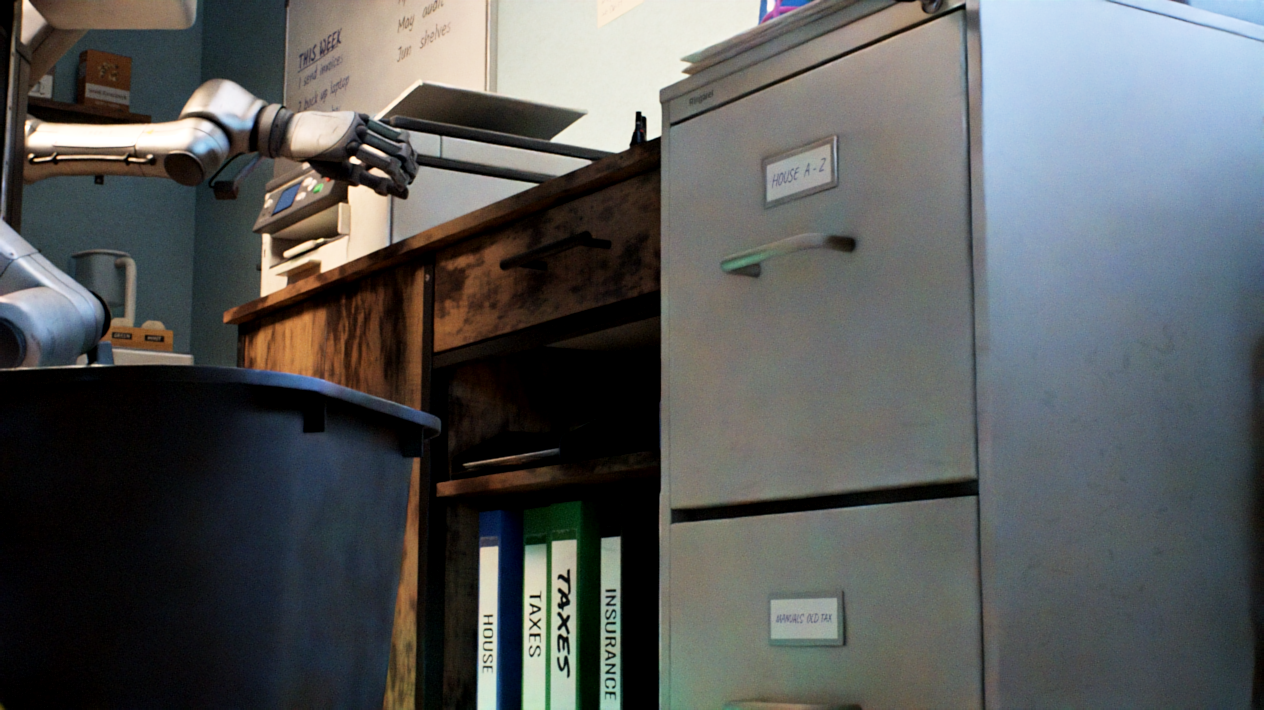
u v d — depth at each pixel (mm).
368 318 2333
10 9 1980
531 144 2469
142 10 1988
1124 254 1271
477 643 2120
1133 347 1264
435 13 3280
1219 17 1358
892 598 1244
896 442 1255
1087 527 1218
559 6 2935
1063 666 1189
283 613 831
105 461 799
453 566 2158
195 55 4349
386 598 941
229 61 4192
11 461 811
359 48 3548
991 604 1169
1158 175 1301
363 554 912
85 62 4123
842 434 1304
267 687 821
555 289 1945
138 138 2175
